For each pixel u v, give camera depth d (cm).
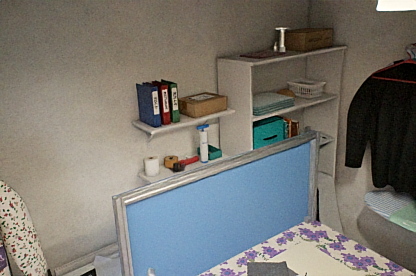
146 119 217.9
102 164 222.6
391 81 224.5
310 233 239.4
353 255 218.5
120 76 216.1
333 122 293.7
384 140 234.1
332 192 305.0
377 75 232.2
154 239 184.4
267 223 231.2
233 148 258.2
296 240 233.1
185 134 252.8
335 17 277.0
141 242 180.3
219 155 253.4
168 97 212.1
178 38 232.4
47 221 211.9
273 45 281.1
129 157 232.0
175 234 191.2
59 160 207.4
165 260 191.6
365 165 284.2
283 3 276.8
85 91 206.6
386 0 97.4
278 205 233.1
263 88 281.8
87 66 204.0
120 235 168.0
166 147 246.3
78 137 210.4
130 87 221.3
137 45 217.8
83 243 228.0
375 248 294.5
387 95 226.8
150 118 213.2
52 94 197.1
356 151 252.0
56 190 210.5
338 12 274.3
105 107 215.3
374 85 237.7
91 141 215.3
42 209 208.6
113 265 224.5
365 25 260.2
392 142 236.2
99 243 234.3
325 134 302.5
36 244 164.8
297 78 301.3
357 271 206.1
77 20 195.8
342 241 230.8
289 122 270.6
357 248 224.2
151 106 208.7
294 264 212.5
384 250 288.6
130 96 222.6
